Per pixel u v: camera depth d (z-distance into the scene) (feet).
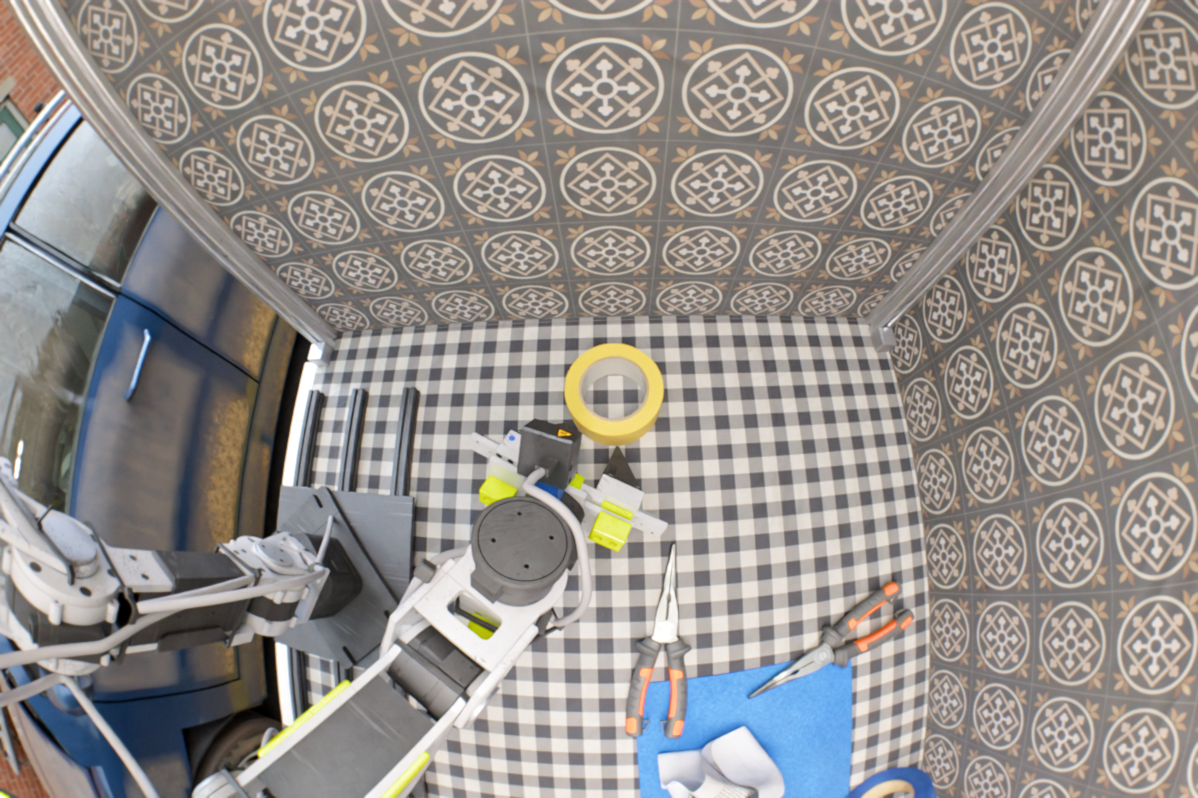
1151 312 0.486
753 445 1.703
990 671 0.937
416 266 1.495
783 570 1.510
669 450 1.699
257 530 3.478
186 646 0.539
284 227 1.173
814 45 0.723
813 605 1.450
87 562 0.301
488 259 1.497
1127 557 0.514
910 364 1.689
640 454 1.694
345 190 1.084
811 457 1.680
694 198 1.245
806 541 1.550
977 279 1.206
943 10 0.538
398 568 1.429
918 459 1.621
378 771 0.502
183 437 2.521
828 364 1.839
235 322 3.284
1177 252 0.370
